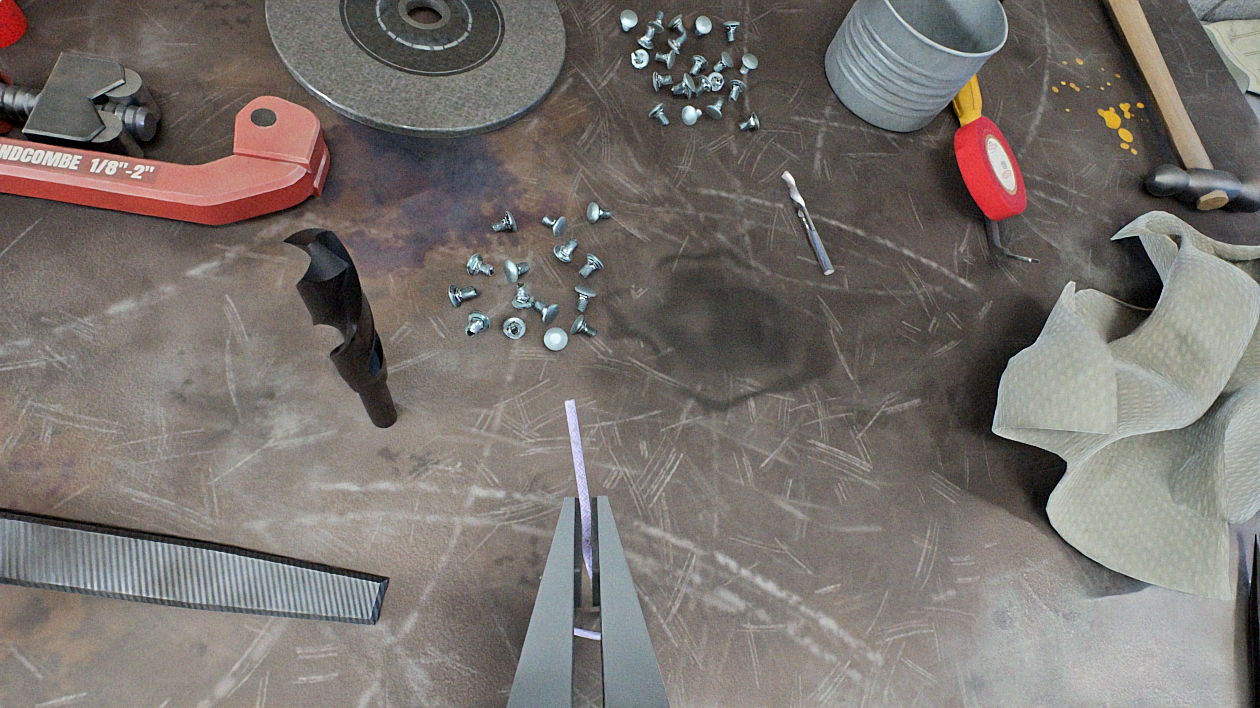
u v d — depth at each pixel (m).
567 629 0.150
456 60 0.390
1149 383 0.371
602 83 0.423
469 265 0.337
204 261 0.312
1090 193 0.509
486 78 0.390
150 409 0.282
